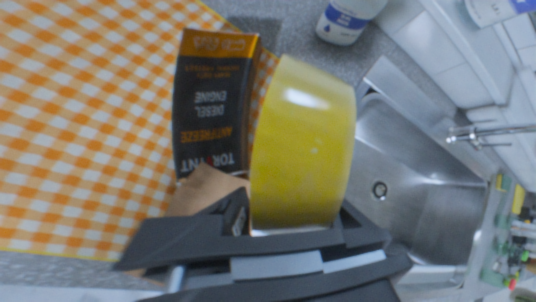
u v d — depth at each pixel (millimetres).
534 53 407
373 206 611
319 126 59
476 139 480
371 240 90
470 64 357
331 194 71
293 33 150
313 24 176
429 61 385
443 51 349
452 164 596
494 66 395
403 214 723
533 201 1253
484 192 694
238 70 68
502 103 452
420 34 312
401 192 713
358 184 562
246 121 111
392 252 675
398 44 352
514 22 338
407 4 241
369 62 298
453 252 657
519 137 580
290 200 52
